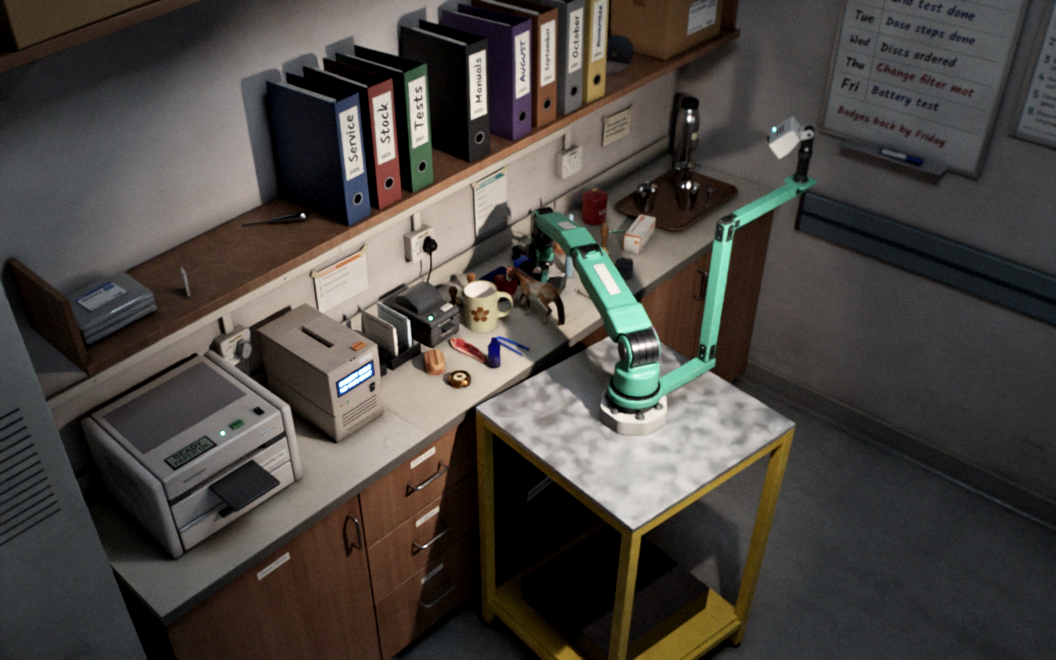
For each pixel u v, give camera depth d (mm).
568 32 2691
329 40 2504
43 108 2078
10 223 2144
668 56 3091
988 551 3318
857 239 3392
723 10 3239
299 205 2567
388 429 2708
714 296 2487
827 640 3116
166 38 2198
